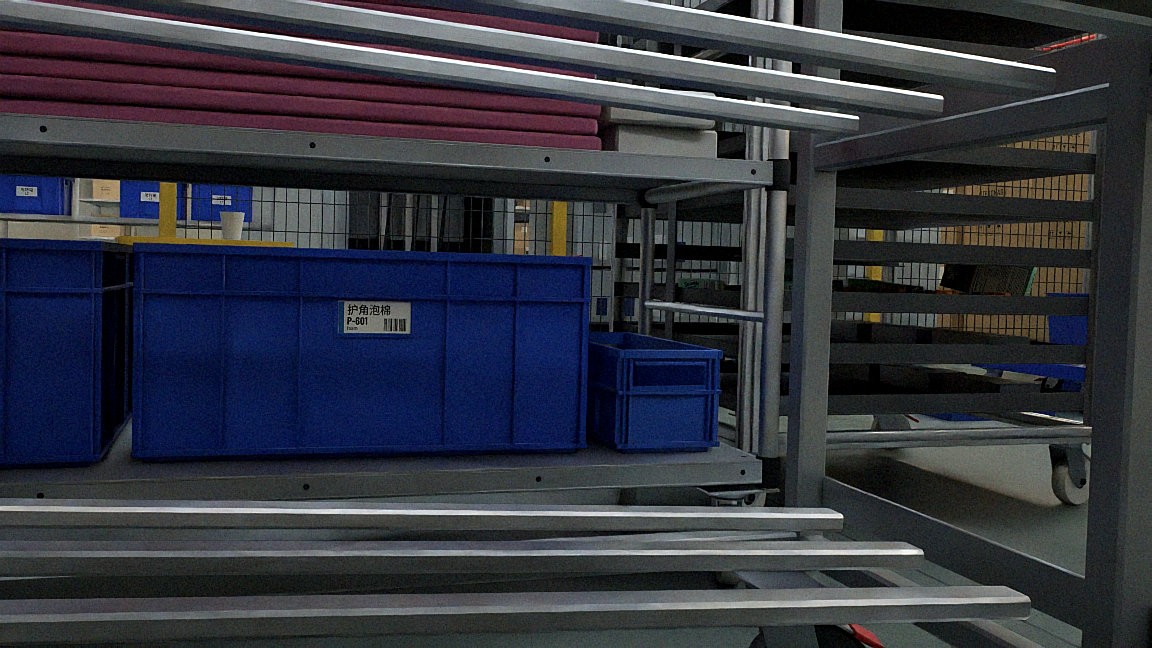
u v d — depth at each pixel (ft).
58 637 1.699
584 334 4.667
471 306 4.546
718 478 4.613
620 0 1.930
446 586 4.565
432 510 2.663
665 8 1.956
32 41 3.841
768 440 4.677
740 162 4.573
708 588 4.643
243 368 4.295
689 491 6.687
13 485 3.785
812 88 2.484
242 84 4.086
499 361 4.592
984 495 6.822
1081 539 5.723
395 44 2.262
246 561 2.153
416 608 1.880
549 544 2.407
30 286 3.992
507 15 1.939
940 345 6.185
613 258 7.913
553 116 4.466
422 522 2.648
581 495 6.479
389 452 4.492
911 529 2.814
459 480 4.270
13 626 1.679
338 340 4.395
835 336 8.098
